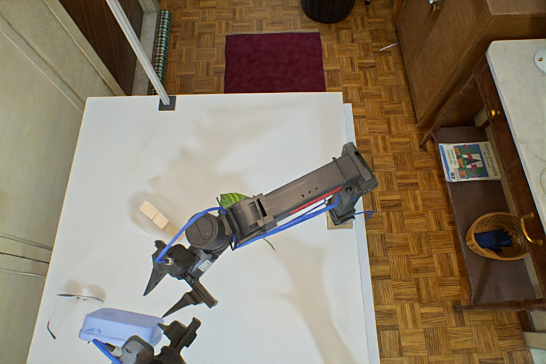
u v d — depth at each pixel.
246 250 1.060
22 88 1.109
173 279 1.027
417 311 1.693
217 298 1.008
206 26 2.372
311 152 1.185
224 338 0.968
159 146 1.192
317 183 0.649
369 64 2.255
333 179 0.650
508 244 1.610
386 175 1.963
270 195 0.647
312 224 1.091
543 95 1.212
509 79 1.237
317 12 2.300
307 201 0.642
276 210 0.636
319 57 2.268
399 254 1.797
